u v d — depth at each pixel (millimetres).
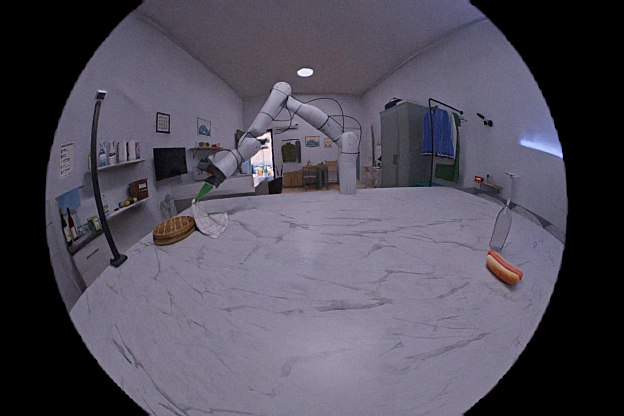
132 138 980
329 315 197
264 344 151
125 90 601
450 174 1626
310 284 264
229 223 543
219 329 163
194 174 2364
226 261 329
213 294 229
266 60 2577
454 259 253
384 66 2667
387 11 846
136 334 89
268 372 112
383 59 2359
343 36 1767
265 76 3383
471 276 188
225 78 3008
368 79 3578
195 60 1725
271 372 112
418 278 236
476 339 71
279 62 2744
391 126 2726
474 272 193
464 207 543
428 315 156
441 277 219
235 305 213
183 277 258
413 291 210
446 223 424
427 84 1902
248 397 74
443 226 408
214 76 2624
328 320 189
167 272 262
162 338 112
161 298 187
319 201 750
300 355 137
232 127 4203
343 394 81
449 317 135
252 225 521
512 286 93
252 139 597
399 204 649
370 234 422
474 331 86
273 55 2409
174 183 1915
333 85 4259
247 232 472
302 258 342
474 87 927
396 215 534
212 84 2639
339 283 261
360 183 6053
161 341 106
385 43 1741
